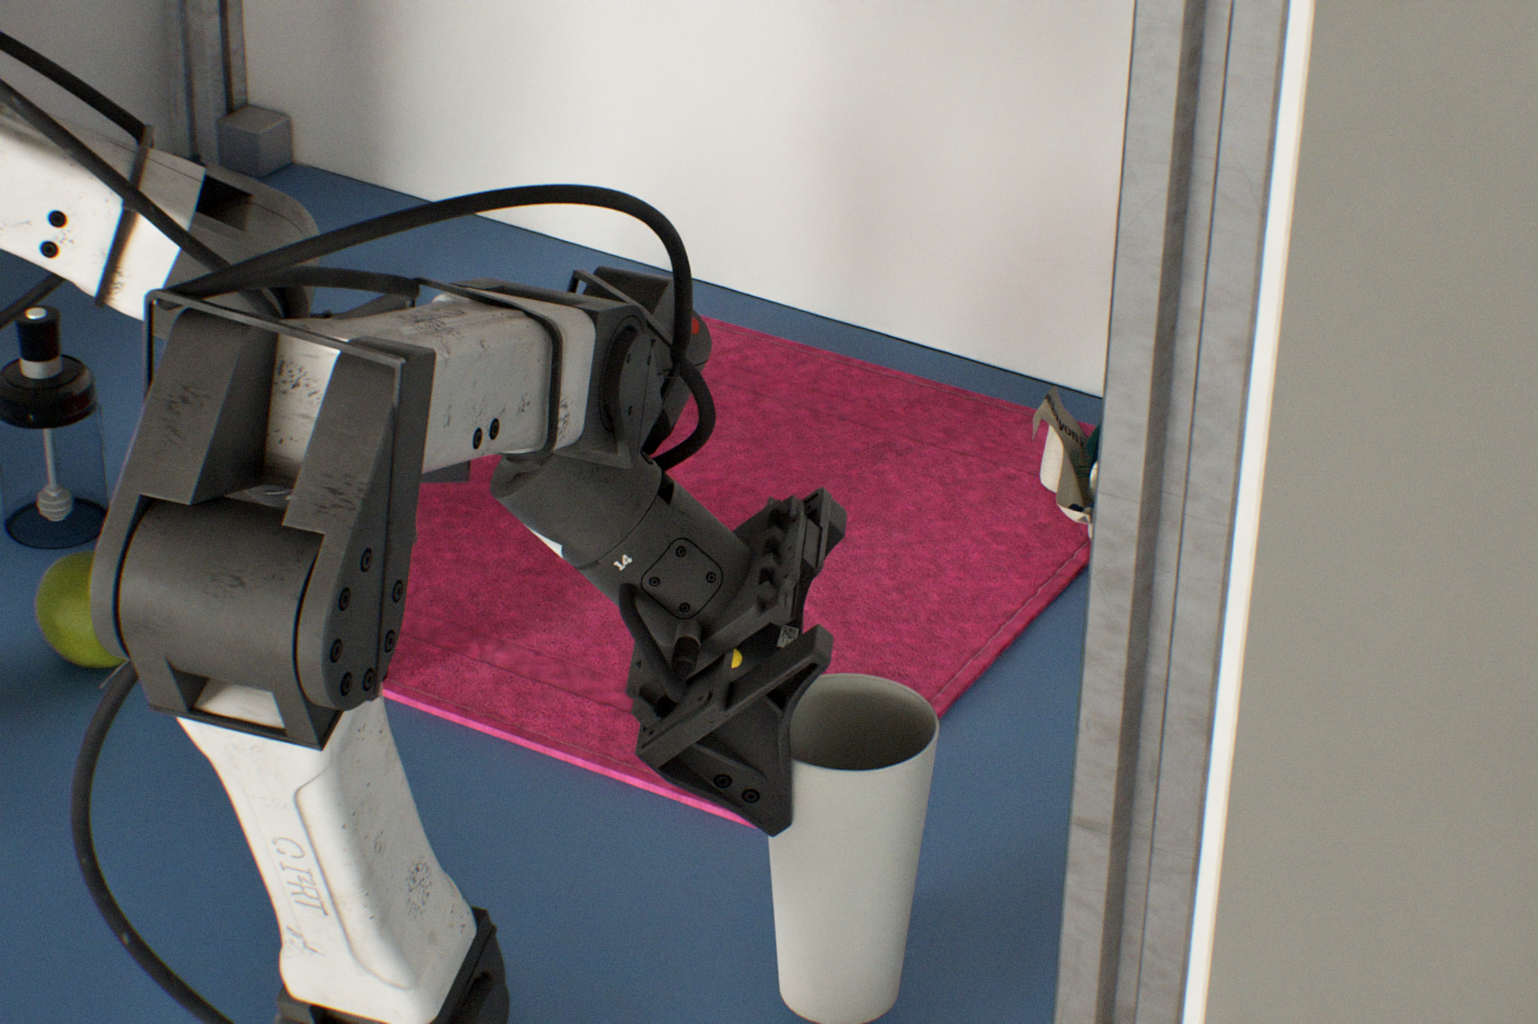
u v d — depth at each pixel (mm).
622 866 1618
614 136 2184
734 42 2098
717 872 1616
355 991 1264
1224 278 800
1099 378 2055
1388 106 822
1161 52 783
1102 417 838
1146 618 865
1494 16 876
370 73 2278
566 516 1372
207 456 1108
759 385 2057
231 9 2306
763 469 1963
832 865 1459
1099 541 854
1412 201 860
